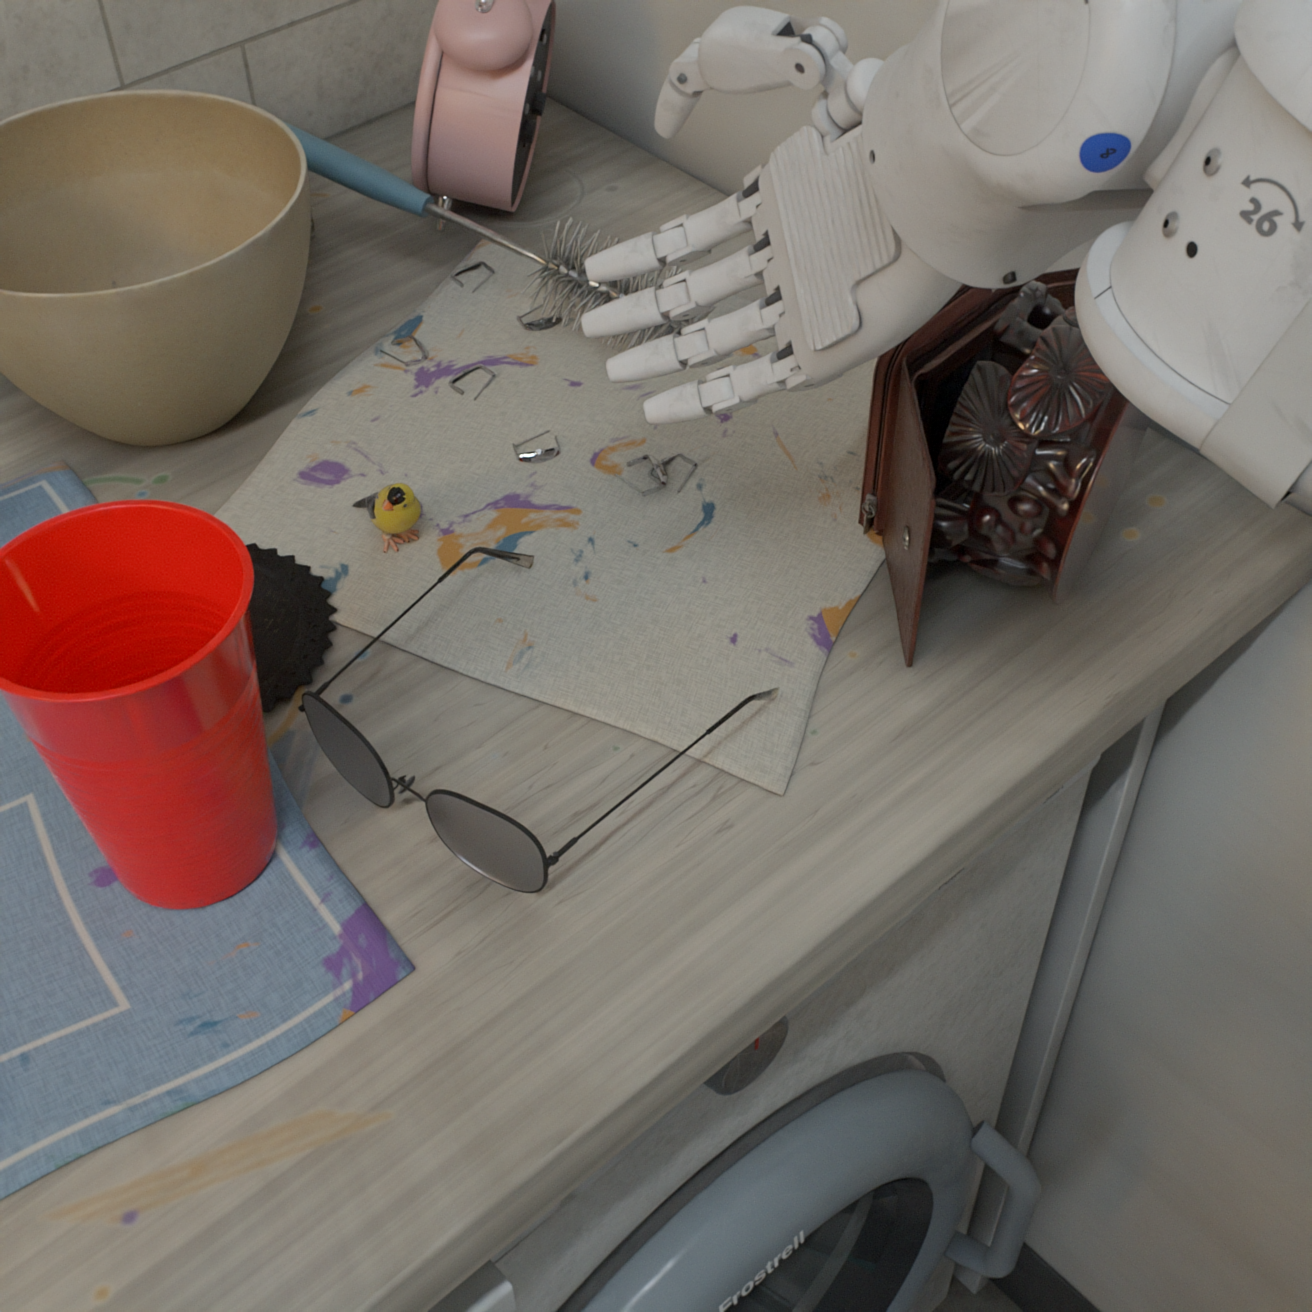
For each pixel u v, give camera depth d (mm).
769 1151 836
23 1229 530
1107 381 643
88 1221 531
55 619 580
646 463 790
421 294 895
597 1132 558
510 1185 537
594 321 631
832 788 649
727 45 528
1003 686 685
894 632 708
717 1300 803
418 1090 561
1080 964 1064
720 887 617
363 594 730
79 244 838
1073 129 393
